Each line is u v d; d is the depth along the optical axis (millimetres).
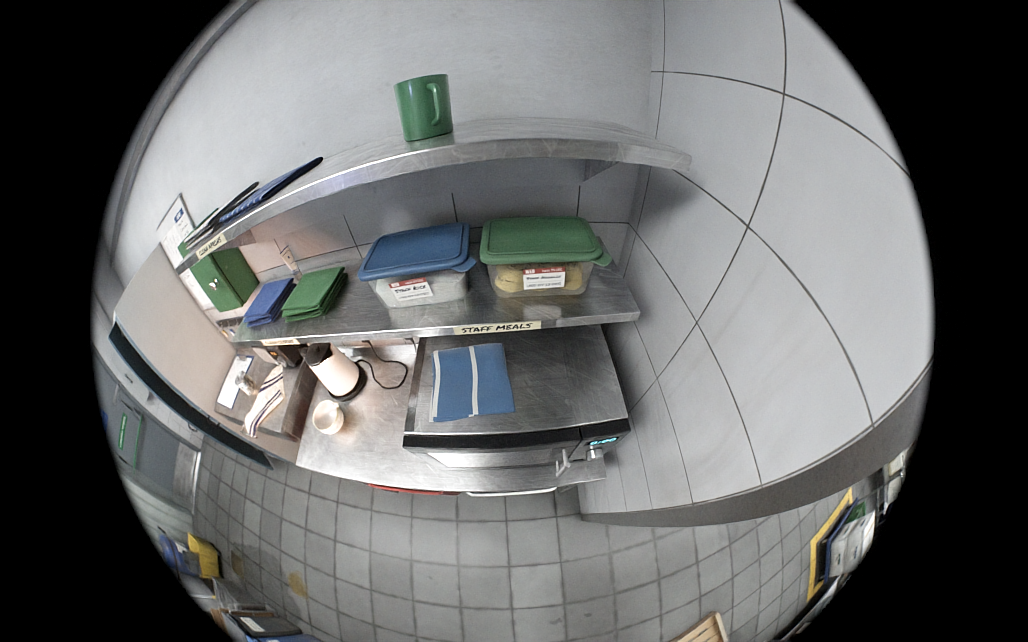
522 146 244
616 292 502
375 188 508
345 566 920
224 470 1116
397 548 1082
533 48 309
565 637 667
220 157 287
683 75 244
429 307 497
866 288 67
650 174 465
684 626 513
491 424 507
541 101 398
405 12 213
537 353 619
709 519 277
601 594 858
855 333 85
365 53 265
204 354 675
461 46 297
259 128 296
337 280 545
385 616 715
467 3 220
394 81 332
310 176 282
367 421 791
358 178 248
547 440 481
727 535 904
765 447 205
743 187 227
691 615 562
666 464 466
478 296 510
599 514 904
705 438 346
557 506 1284
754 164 193
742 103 163
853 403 77
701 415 367
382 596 823
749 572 611
